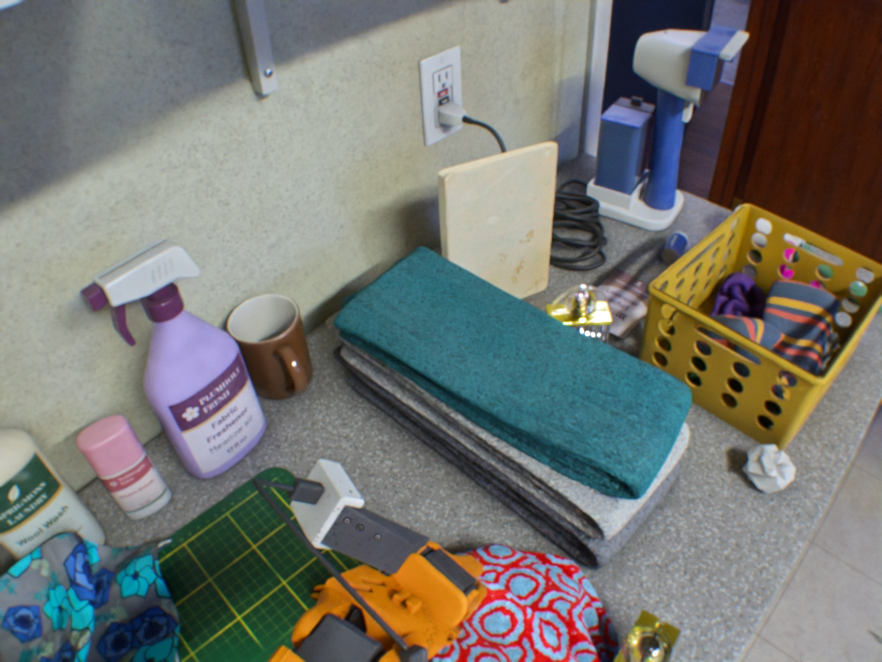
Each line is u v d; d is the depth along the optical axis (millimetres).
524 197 737
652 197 936
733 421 673
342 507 345
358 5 655
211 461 645
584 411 553
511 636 438
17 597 517
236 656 526
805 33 1608
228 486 657
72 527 560
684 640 520
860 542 1497
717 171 2089
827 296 710
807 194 1858
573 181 1024
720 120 3132
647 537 593
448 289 677
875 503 1571
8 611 513
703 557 573
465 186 689
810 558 1482
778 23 1684
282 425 712
